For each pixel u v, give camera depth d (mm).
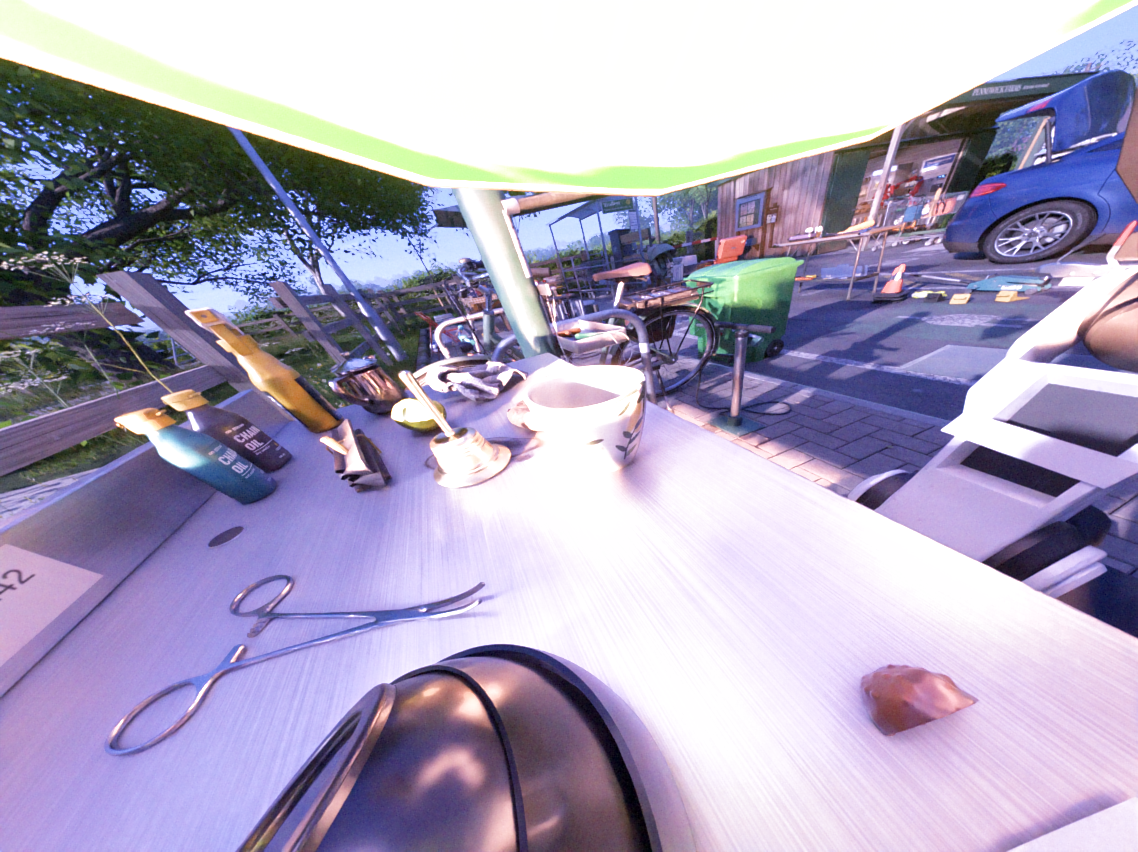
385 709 70
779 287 1978
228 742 138
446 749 61
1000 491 333
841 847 89
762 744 109
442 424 270
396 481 309
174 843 113
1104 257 3053
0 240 2203
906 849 87
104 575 240
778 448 1377
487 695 74
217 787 125
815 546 170
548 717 74
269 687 156
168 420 275
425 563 209
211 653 178
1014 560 321
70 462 2823
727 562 171
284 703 148
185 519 313
